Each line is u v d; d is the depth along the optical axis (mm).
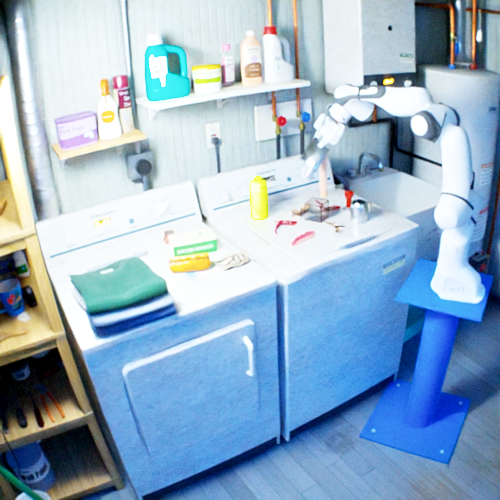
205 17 1913
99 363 1427
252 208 2061
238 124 2218
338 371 2079
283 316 1781
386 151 2800
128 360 1481
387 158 2827
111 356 1441
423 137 1587
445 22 2661
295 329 1817
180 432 1698
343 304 1910
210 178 2096
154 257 1836
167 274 1721
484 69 2479
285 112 2302
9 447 1502
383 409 2263
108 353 1431
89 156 1904
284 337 1823
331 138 1969
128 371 1470
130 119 1832
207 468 1902
